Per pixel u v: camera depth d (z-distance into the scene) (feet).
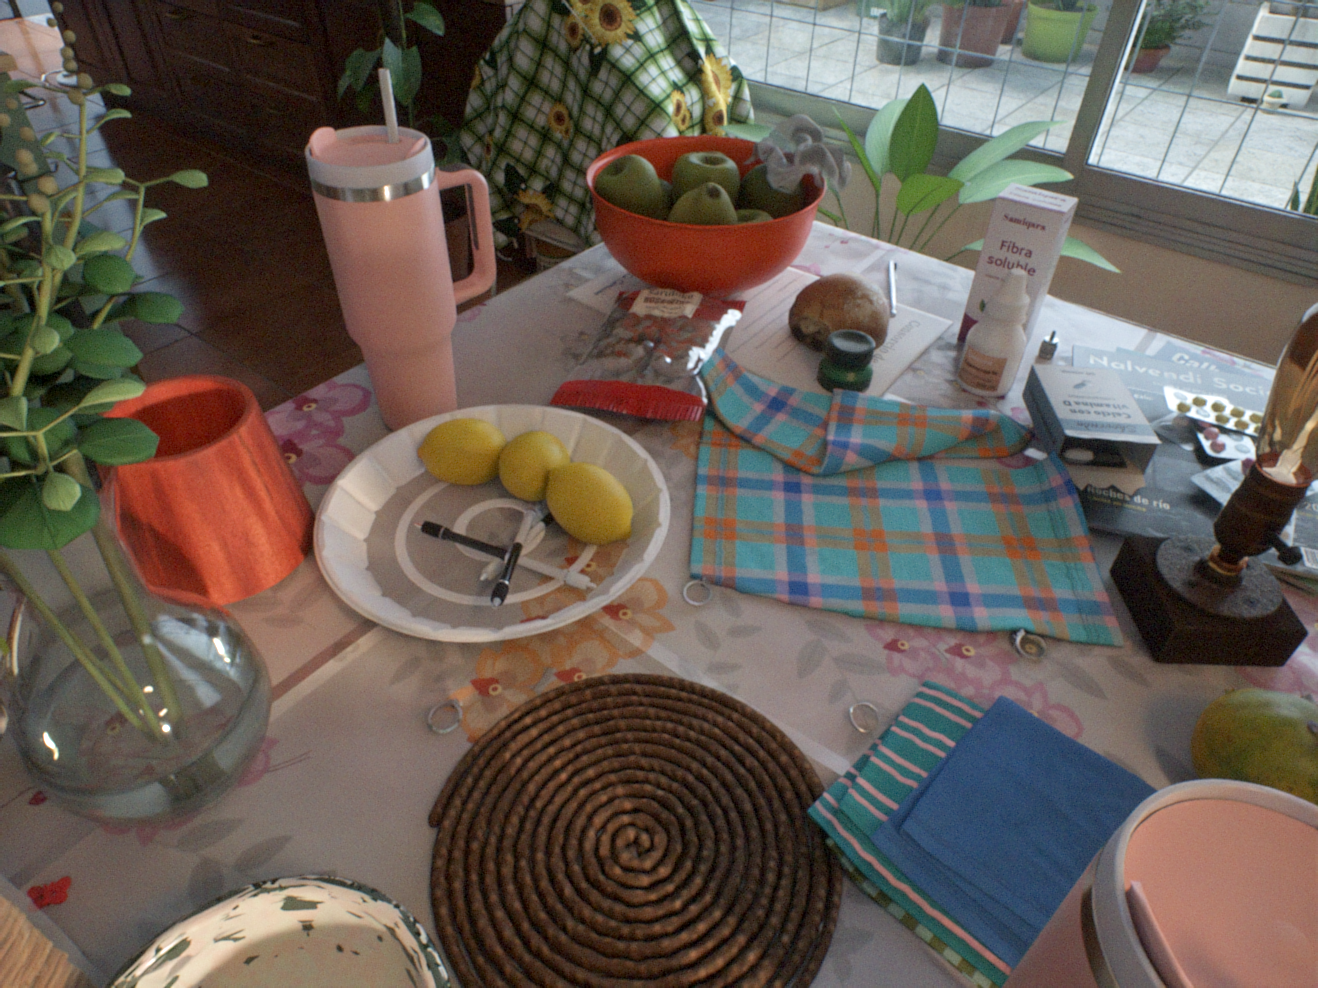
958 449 2.441
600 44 5.593
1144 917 0.705
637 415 2.560
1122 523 2.182
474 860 1.507
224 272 8.449
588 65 5.665
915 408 2.540
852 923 1.465
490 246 2.344
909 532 2.180
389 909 1.271
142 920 1.447
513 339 2.864
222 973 1.299
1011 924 1.430
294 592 2.007
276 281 8.328
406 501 2.253
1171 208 5.976
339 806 1.608
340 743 1.708
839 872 1.505
